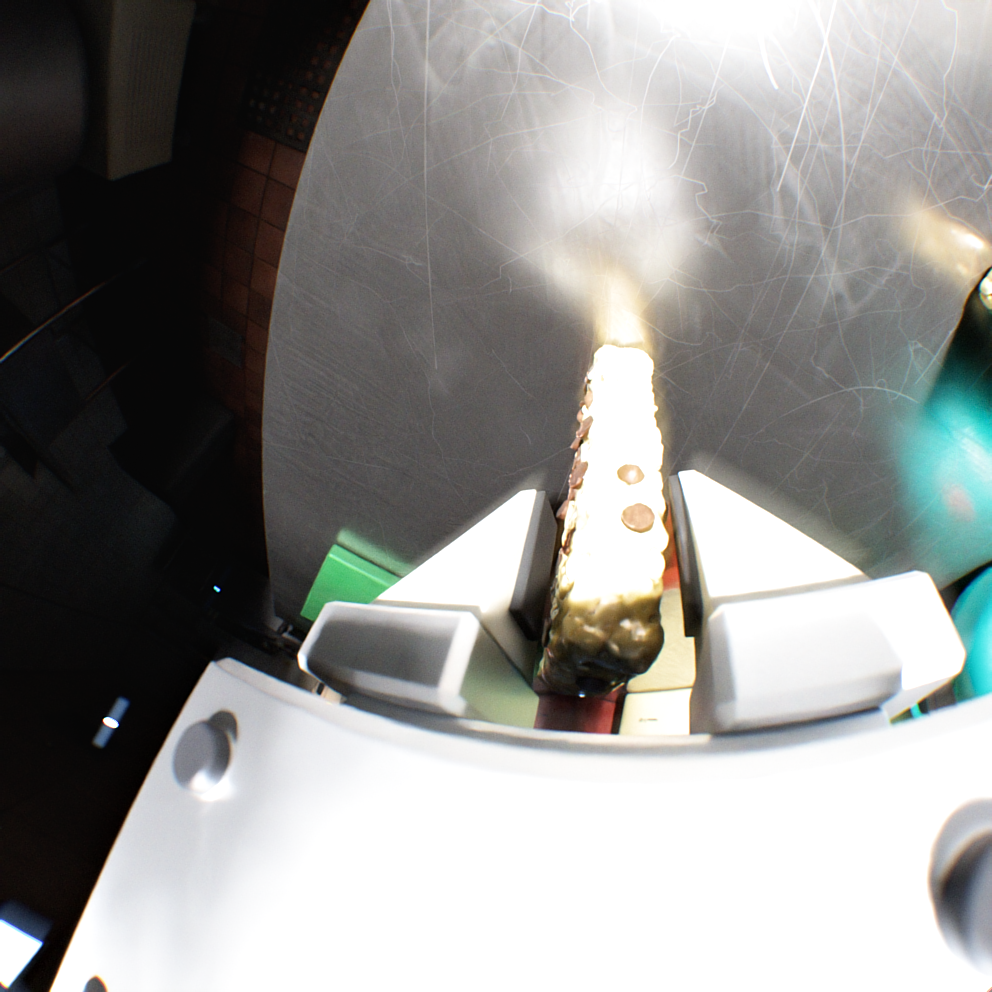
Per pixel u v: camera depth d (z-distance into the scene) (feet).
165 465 4.659
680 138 0.172
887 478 0.315
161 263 3.474
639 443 0.225
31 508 4.160
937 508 0.307
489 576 0.166
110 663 9.369
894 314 0.192
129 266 3.150
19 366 2.002
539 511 0.215
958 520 0.302
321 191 0.257
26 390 2.246
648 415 0.249
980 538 0.300
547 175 0.222
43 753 2.528
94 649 7.978
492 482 0.528
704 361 0.305
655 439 0.233
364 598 1.086
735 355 0.289
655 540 0.181
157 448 4.665
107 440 6.408
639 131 0.178
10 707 2.634
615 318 0.301
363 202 0.263
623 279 0.272
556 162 0.212
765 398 0.310
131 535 9.242
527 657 0.183
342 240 0.296
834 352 0.246
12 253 1.833
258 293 3.725
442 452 0.505
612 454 0.222
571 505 0.308
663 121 0.167
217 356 4.763
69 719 4.245
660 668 1.102
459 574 0.174
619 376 0.282
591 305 0.298
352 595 1.105
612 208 0.229
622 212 0.230
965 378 0.185
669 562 0.573
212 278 3.610
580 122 0.184
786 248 0.203
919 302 0.172
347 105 0.192
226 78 1.636
